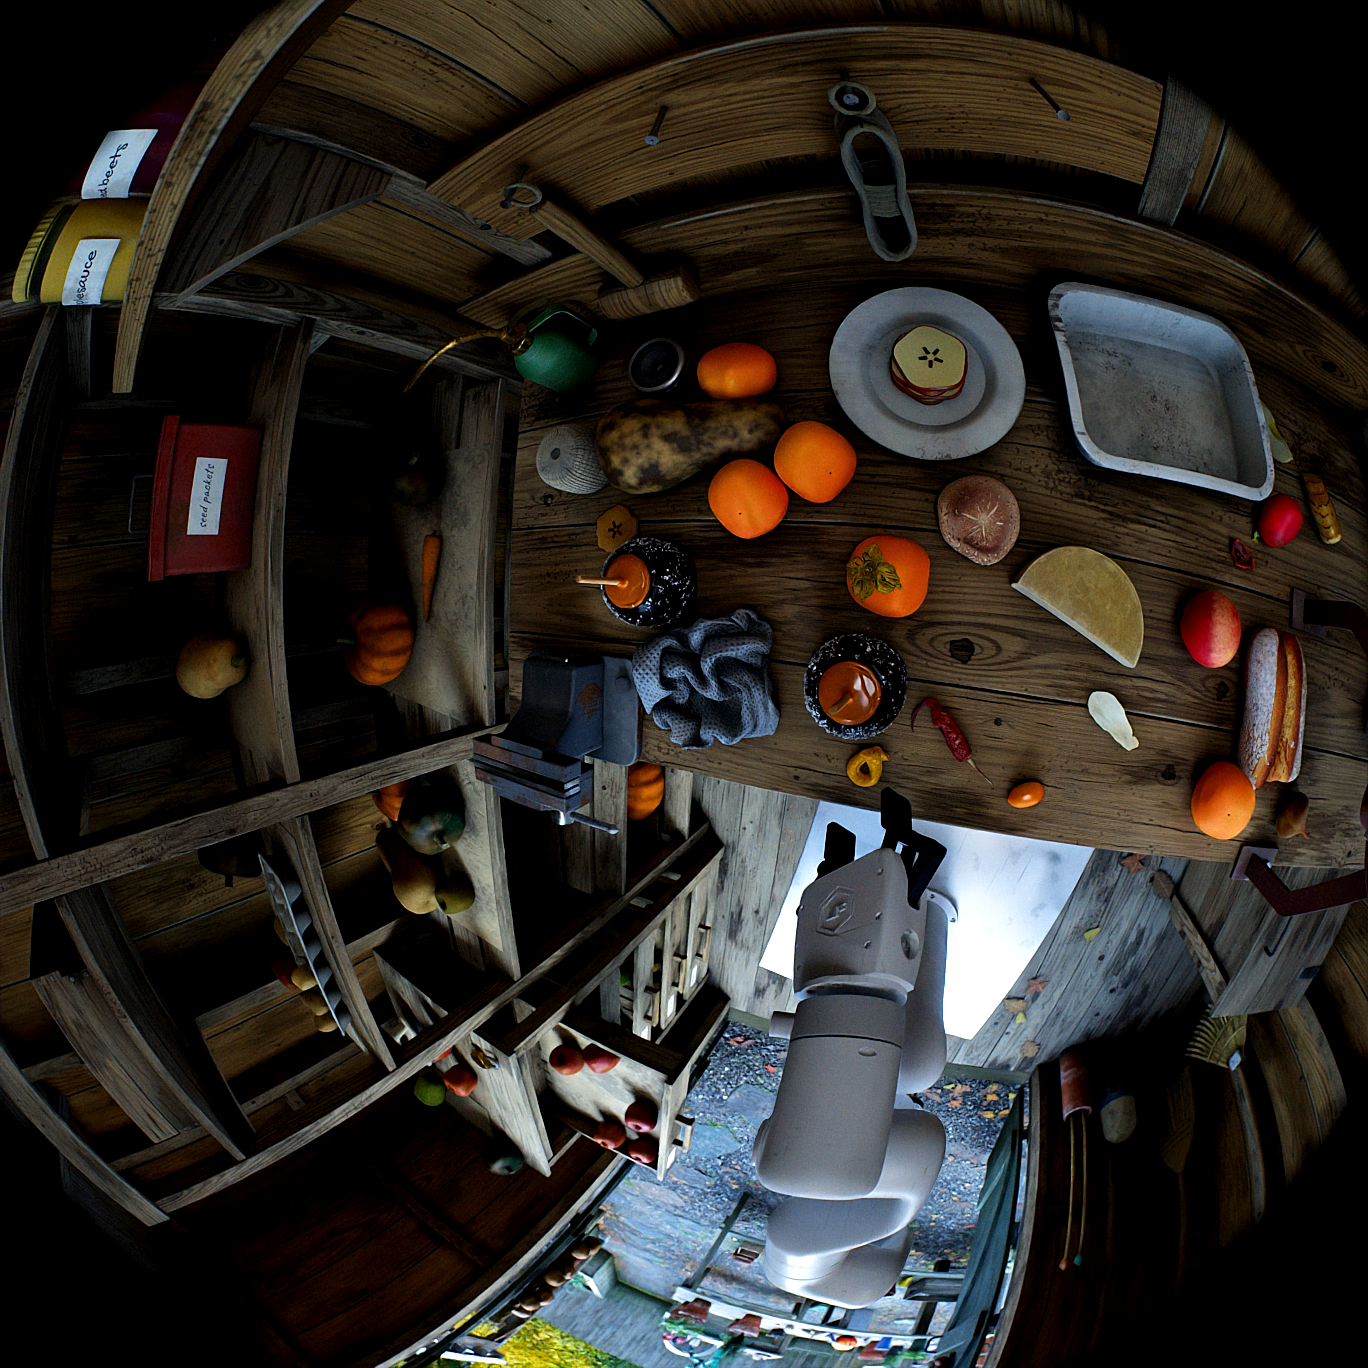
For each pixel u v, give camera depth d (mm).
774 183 293
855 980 260
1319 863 173
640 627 558
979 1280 470
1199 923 662
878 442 389
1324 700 179
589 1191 844
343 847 903
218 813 352
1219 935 556
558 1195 837
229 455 352
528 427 593
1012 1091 1142
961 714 410
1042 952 1092
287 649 711
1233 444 208
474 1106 860
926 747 431
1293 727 193
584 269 380
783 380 433
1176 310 176
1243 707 245
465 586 684
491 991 776
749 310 431
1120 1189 443
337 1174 667
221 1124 276
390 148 172
